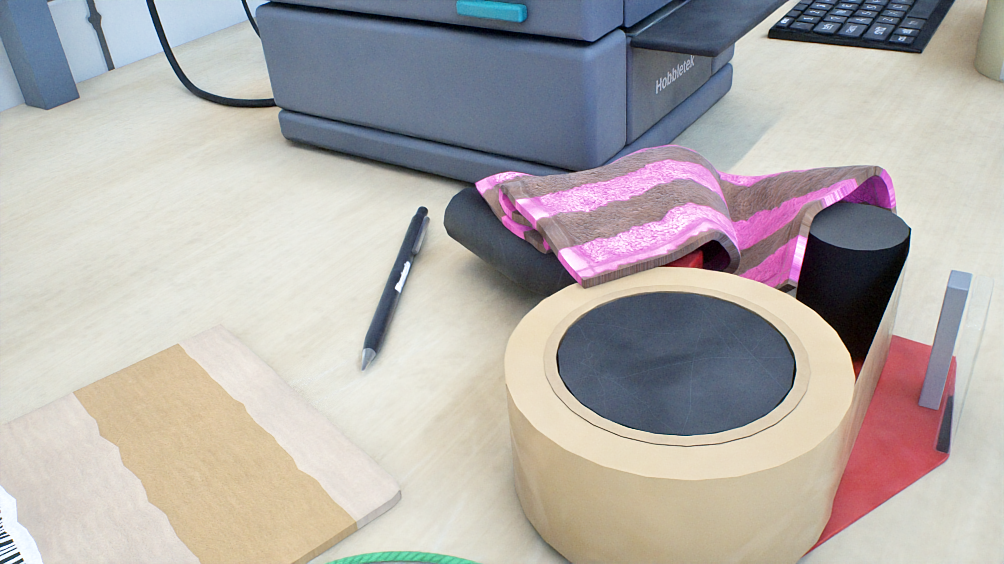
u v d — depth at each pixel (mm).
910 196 471
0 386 389
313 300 429
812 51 673
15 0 649
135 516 310
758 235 395
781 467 241
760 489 243
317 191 531
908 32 676
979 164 496
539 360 287
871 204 380
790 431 251
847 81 616
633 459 246
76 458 338
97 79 747
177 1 817
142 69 761
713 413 260
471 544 294
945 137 529
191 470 328
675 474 240
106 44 770
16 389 386
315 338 402
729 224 359
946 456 309
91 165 591
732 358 281
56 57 685
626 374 278
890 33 681
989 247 423
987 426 322
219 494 316
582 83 434
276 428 344
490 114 477
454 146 509
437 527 301
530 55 443
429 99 497
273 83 566
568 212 353
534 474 274
